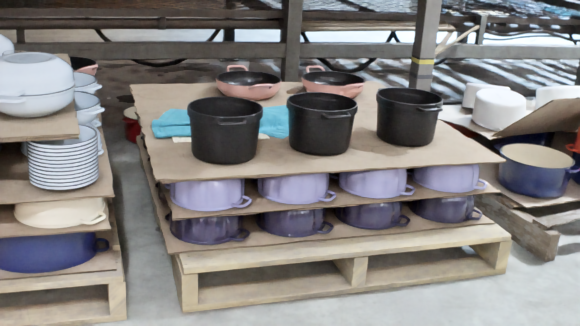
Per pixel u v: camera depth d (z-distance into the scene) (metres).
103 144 2.031
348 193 2.056
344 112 1.974
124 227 2.297
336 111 1.960
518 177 2.429
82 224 1.717
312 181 1.945
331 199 1.975
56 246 1.703
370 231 2.058
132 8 3.481
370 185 2.014
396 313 1.897
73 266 1.744
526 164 2.394
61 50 3.303
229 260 1.846
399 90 2.288
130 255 2.117
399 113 2.112
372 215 2.050
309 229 1.991
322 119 1.968
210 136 1.866
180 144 2.048
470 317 1.897
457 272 2.101
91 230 1.695
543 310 1.951
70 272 1.729
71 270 1.728
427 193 2.093
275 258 1.873
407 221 2.108
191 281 1.807
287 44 3.647
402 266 2.118
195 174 1.827
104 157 1.927
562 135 3.211
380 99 2.148
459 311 1.924
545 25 4.361
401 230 2.078
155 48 3.443
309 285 1.976
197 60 5.146
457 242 2.044
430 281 2.063
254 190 2.033
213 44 3.528
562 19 4.281
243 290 1.928
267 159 1.971
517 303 1.981
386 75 5.055
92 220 1.742
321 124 1.975
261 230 2.019
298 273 2.078
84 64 2.545
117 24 3.516
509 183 2.468
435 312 1.912
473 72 5.373
